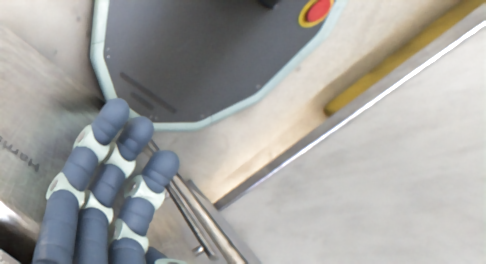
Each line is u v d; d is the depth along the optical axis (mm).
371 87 518
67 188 83
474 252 332
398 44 548
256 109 694
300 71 623
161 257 86
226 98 520
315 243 492
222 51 483
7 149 179
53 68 665
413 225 389
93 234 78
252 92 500
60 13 729
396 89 483
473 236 338
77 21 726
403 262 382
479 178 353
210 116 547
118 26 517
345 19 554
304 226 522
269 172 640
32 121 255
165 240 221
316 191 530
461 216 353
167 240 224
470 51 416
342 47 578
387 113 479
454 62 427
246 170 784
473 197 351
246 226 638
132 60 540
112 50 543
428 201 386
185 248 235
